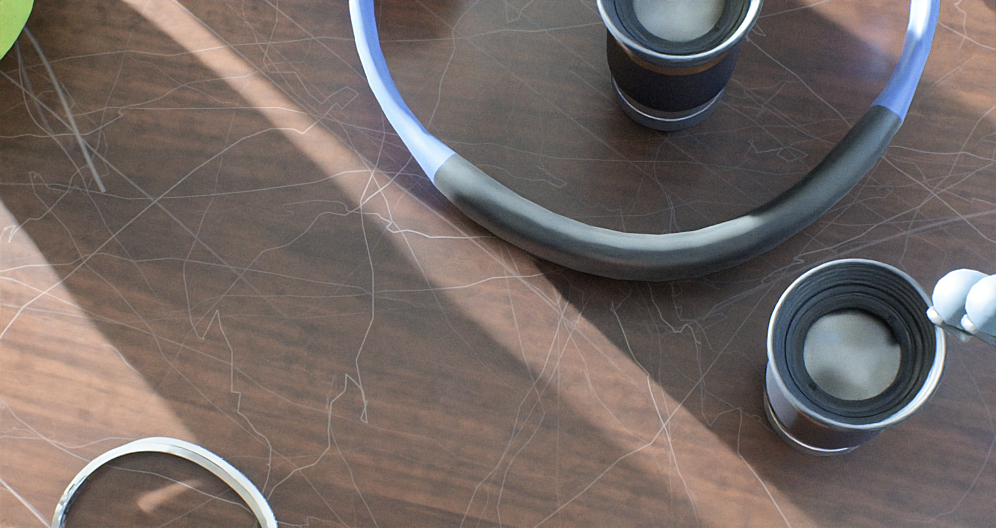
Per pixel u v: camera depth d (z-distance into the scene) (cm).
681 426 52.8
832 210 54.0
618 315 53.6
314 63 55.8
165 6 56.5
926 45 51.6
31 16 56.6
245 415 53.4
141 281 54.5
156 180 55.2
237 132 55.4
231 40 56.1
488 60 55.6
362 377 53.5
